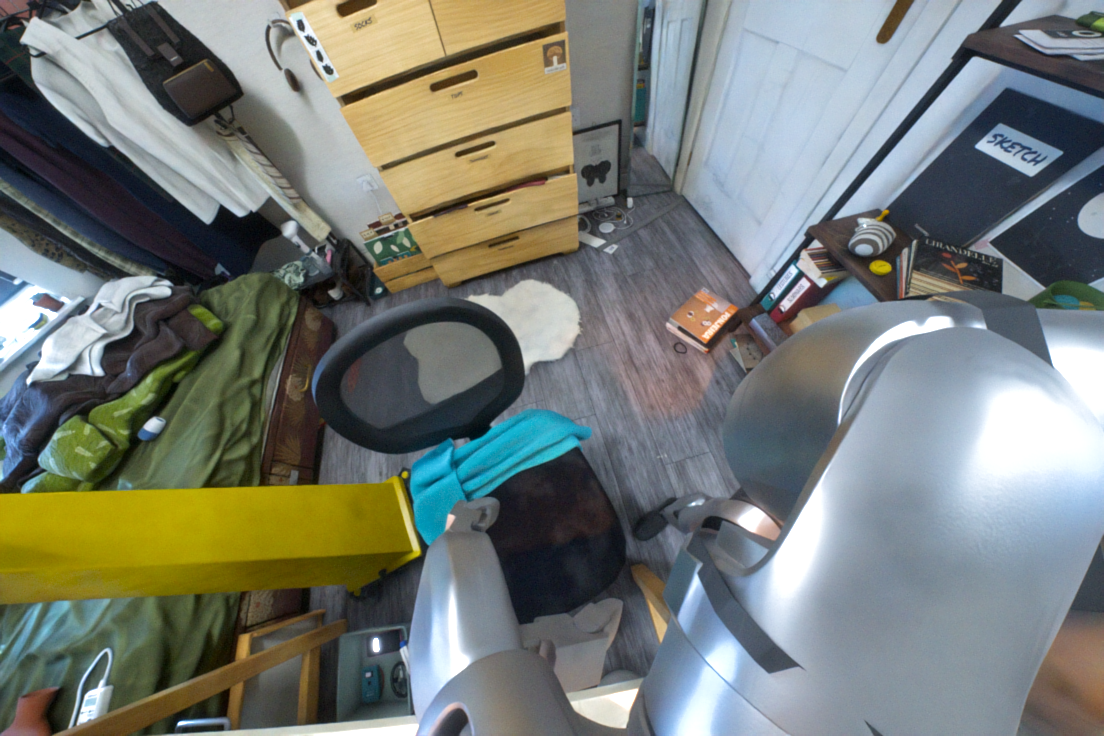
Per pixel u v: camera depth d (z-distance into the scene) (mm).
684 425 1140
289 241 1692
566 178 1228
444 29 778
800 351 81
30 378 840
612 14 1127
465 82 894
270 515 607
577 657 133
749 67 1031
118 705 549
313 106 1188
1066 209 461
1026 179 491
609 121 1504
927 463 50
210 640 719
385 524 921
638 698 79
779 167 1053
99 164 905
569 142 1133
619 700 304
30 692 586
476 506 224
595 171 1700
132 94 827
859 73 715
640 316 1403
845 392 62
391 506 1000
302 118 1214
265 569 577
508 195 1246
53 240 1007
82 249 1078
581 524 621
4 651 644
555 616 152
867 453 55
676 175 1702
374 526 873
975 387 51
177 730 401
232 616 793
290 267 1653
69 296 1276
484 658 98
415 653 134
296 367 1330
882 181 743
